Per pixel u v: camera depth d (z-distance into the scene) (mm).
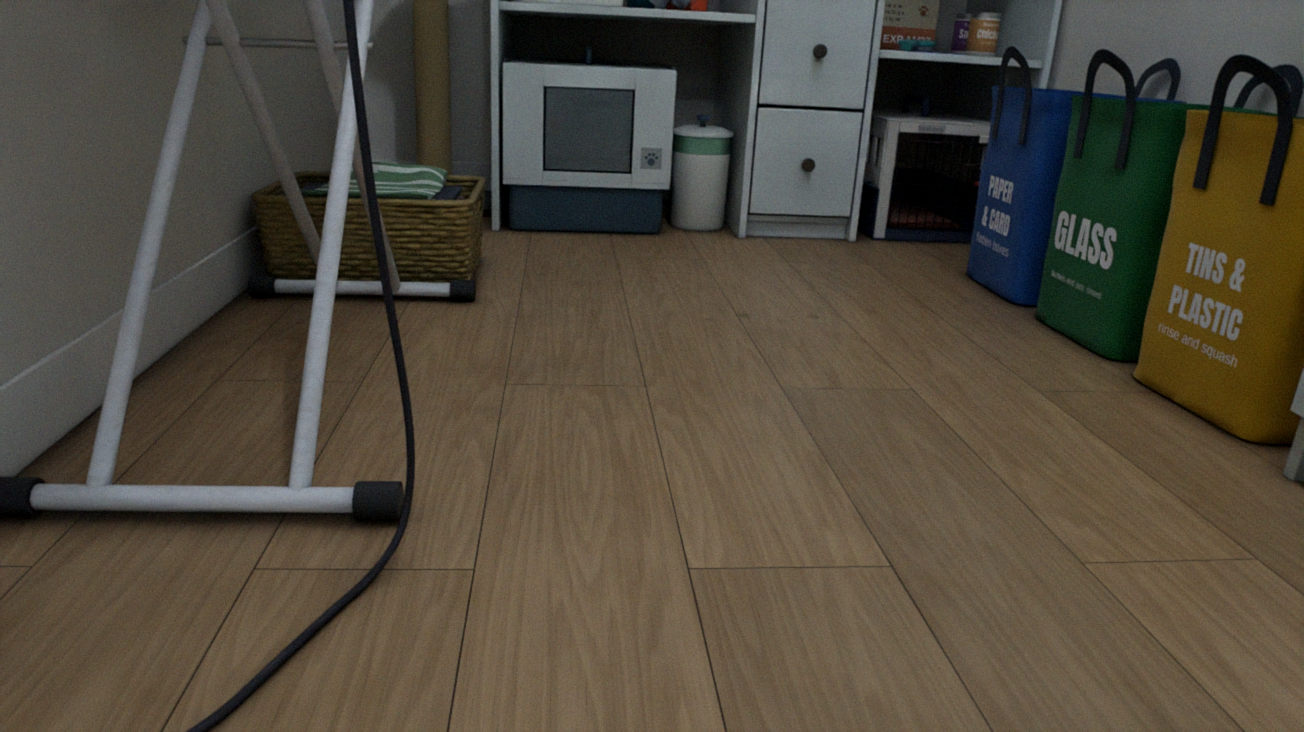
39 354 935
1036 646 704
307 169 1941
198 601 707
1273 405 1092
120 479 888
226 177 1467
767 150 2097
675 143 2187
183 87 988
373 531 822
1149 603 767
